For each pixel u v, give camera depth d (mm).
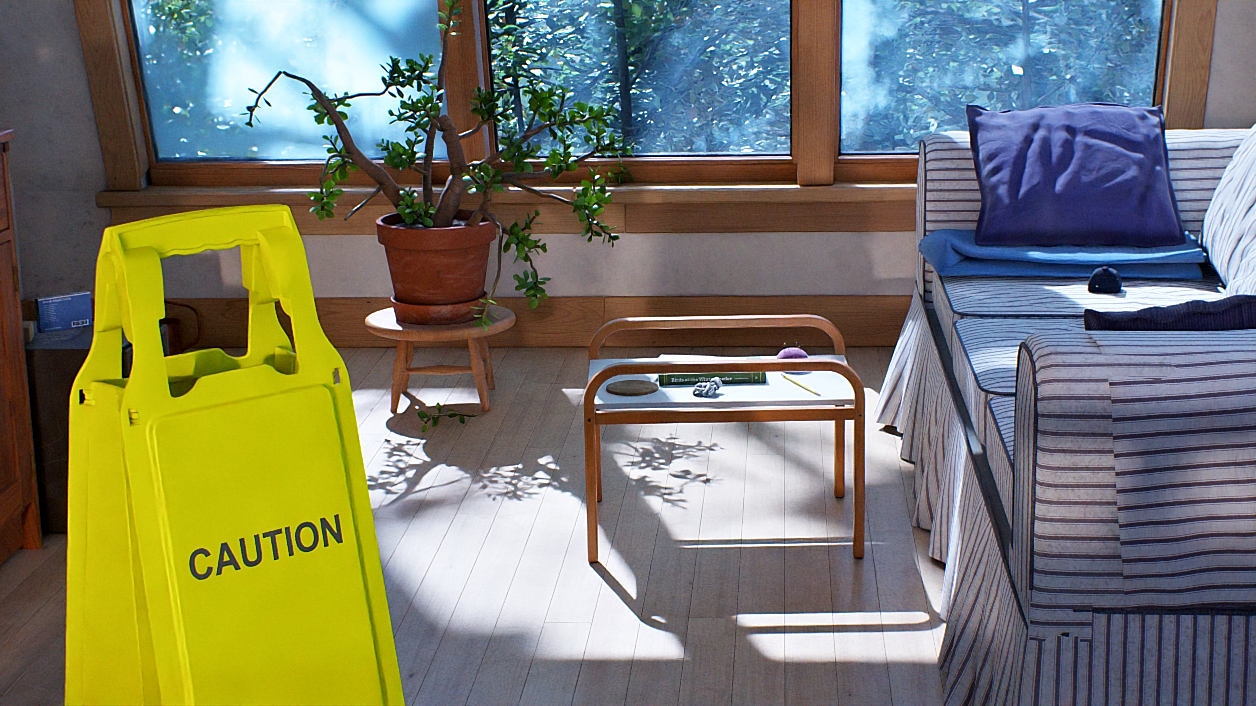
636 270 5471
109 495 1960
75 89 5379
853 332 5447
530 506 4150
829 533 3946
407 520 4077
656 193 5366
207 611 1906
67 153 5478
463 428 4741
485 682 3257
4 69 5363
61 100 5398
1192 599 2594
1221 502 2562
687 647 3385
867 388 5027
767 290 5457
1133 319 2754
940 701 3148
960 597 3212
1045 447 2576
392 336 4815
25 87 5386
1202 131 4624
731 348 5471
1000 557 2942
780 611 3540
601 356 5411
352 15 5312
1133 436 2555
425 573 3767
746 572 3739
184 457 1893
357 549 2010
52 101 5401
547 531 3992
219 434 1916
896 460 4418
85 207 5544
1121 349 2598
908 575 3706
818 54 5174
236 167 5543
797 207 5381
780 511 4086
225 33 5383
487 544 3922
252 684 1934
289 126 5488
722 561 3800
